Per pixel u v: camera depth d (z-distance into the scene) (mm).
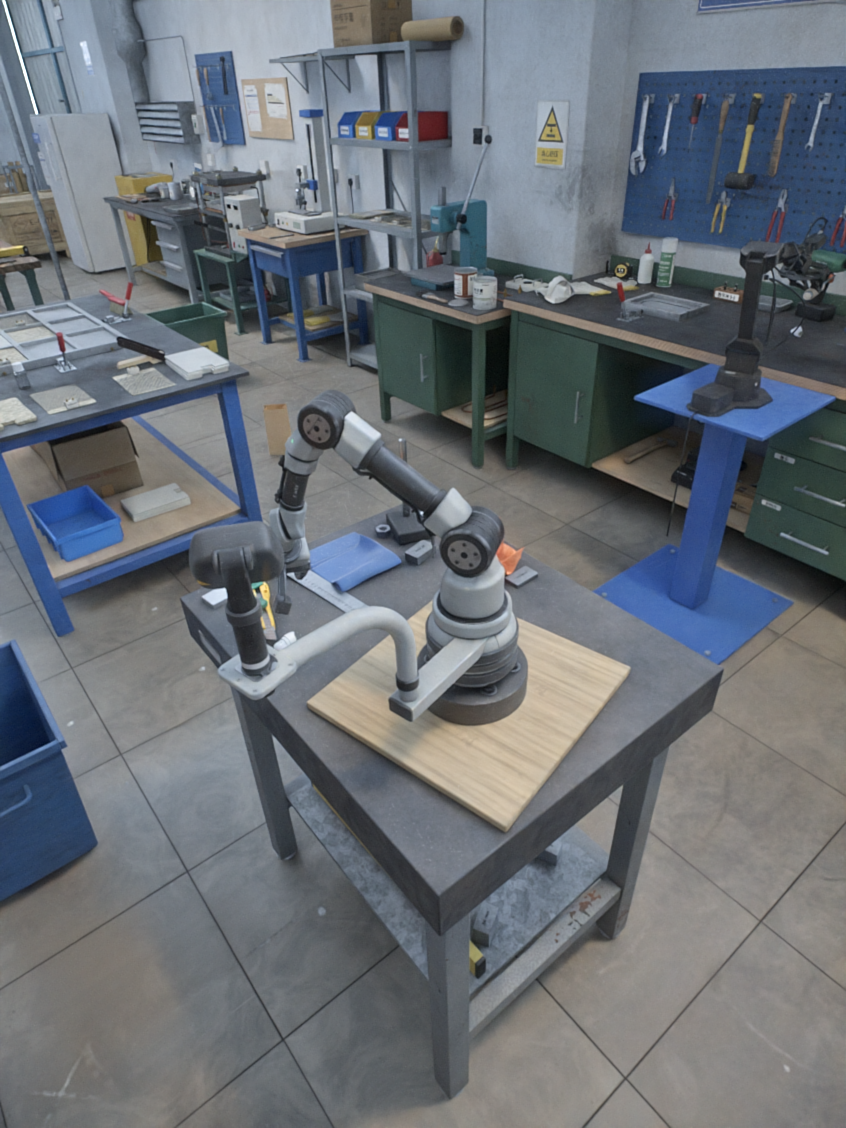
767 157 2744
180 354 2667
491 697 1054
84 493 2902
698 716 1196
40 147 7238
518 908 1473
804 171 2663
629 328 2703
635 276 3364
